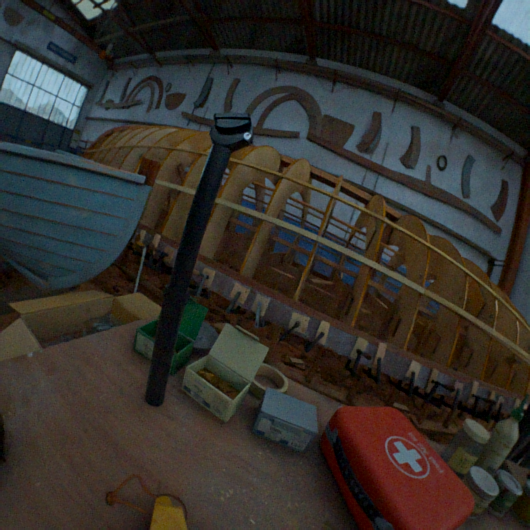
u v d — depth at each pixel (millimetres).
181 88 6243
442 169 4338
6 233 753
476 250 4201
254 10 4242
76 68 6168
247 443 316
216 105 5897
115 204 870
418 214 4486
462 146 4153
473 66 2963
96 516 129
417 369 1265
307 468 303
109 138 3440
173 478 215
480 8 1779
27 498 97
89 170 765
